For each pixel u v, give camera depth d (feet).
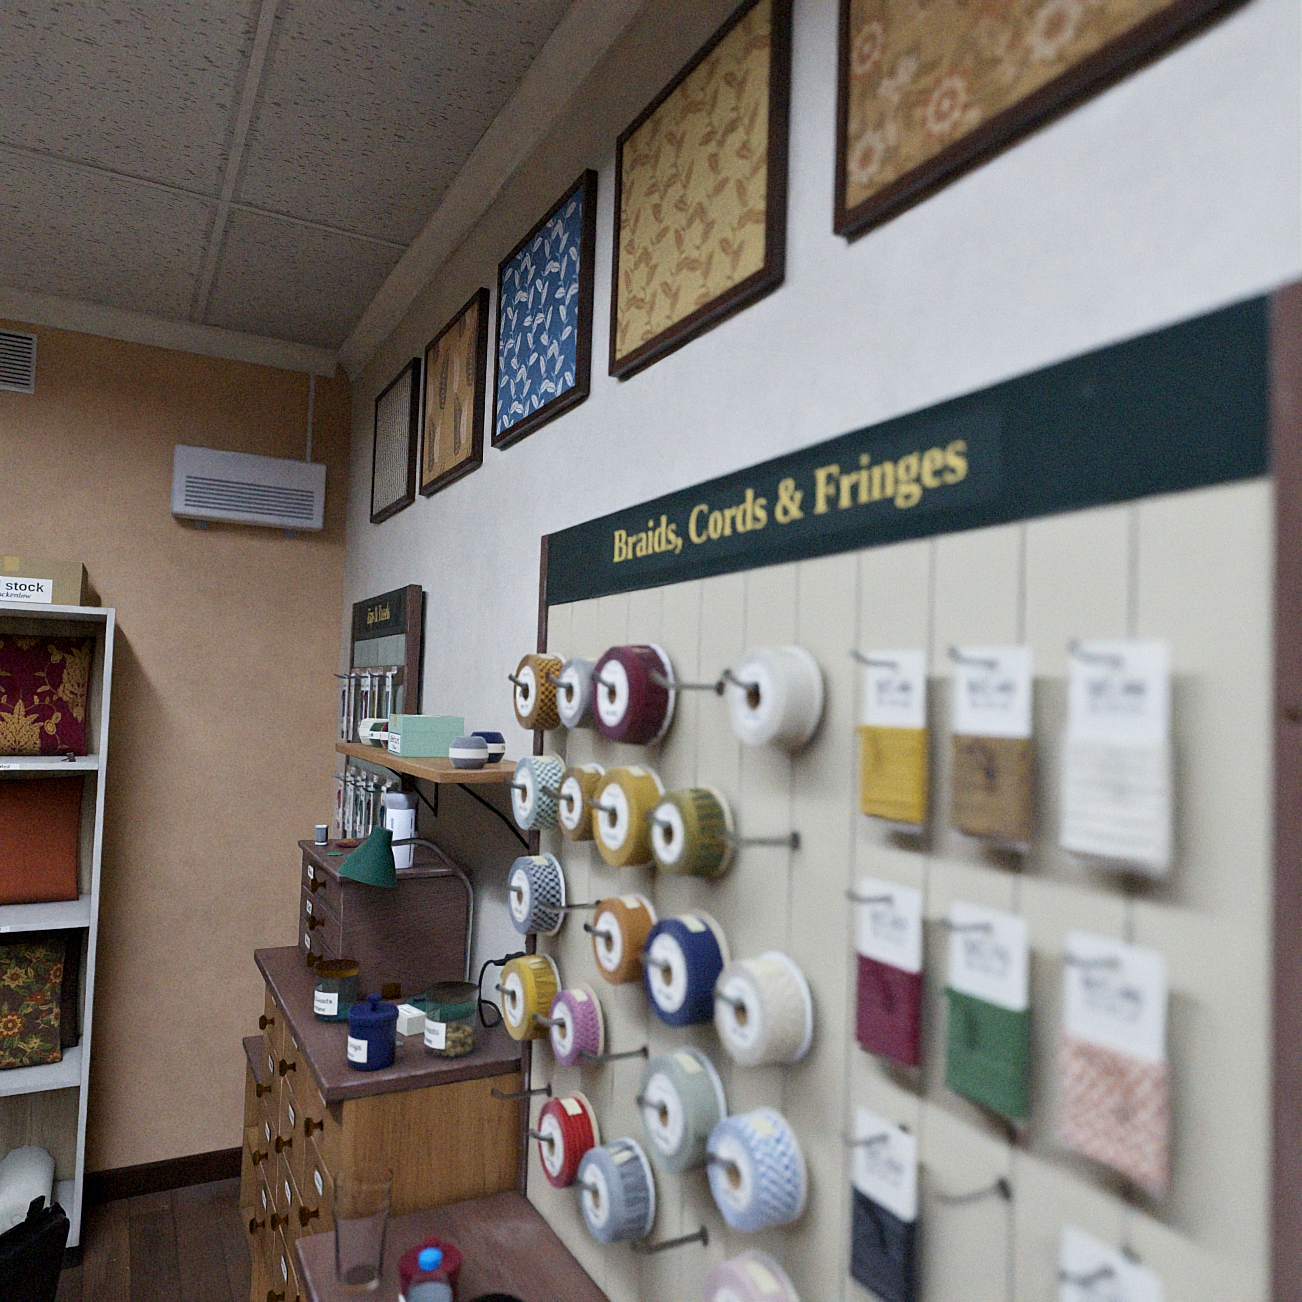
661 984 3.961
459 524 8.081
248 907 11.564
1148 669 2.304
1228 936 2.194
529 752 6.480
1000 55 3.105
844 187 3.749
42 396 10.680
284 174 7.911
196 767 11.330
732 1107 3.860
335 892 6.870
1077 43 2.849
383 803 8.962
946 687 2.976
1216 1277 2.180
